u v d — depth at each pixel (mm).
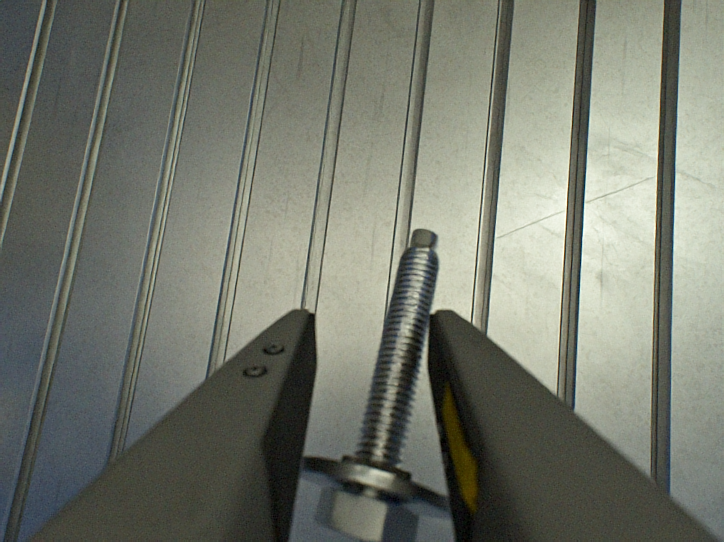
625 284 295
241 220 328
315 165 318
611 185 305
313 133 322
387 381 93
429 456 286
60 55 342
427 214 309
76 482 295
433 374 88
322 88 327
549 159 310
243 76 331
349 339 299
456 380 69
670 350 288
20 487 302
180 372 302
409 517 82
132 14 344
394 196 312
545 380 289
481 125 316
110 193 323
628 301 293
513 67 321
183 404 62
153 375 302
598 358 289
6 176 331
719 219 298
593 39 321
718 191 300
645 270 295
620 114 312
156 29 341
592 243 300
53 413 302
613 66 317
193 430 56
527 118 315
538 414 58
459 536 63
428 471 284
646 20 321
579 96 328
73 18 346
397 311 101
